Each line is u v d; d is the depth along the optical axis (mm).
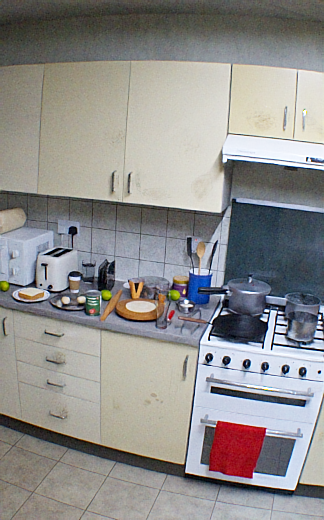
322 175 2281
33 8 2197
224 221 2479
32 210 2791
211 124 2070
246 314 2255
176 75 2062
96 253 2729
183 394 2116
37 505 1978
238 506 2080
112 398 2233
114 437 2291
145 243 2631
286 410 1984
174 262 2607
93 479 2234
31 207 2789
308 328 1966
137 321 2154
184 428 2159
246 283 2292
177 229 2561
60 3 2118
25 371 2356
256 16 2184
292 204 2315
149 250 2633
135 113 2155
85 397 2280
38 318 2250
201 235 2531
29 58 2583
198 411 2107
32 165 2366
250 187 2401
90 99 2201
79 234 2729
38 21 2514
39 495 2052
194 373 2076
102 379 2223
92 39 2453
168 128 2128
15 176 2409
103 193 2288
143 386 2166
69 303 2303
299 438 1996
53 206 2744
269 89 1961
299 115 1950
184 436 2170
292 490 2126
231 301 2299
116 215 2643
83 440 2433
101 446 2407
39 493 2067
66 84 2217
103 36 2432
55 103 2256
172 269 2619
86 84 2189
